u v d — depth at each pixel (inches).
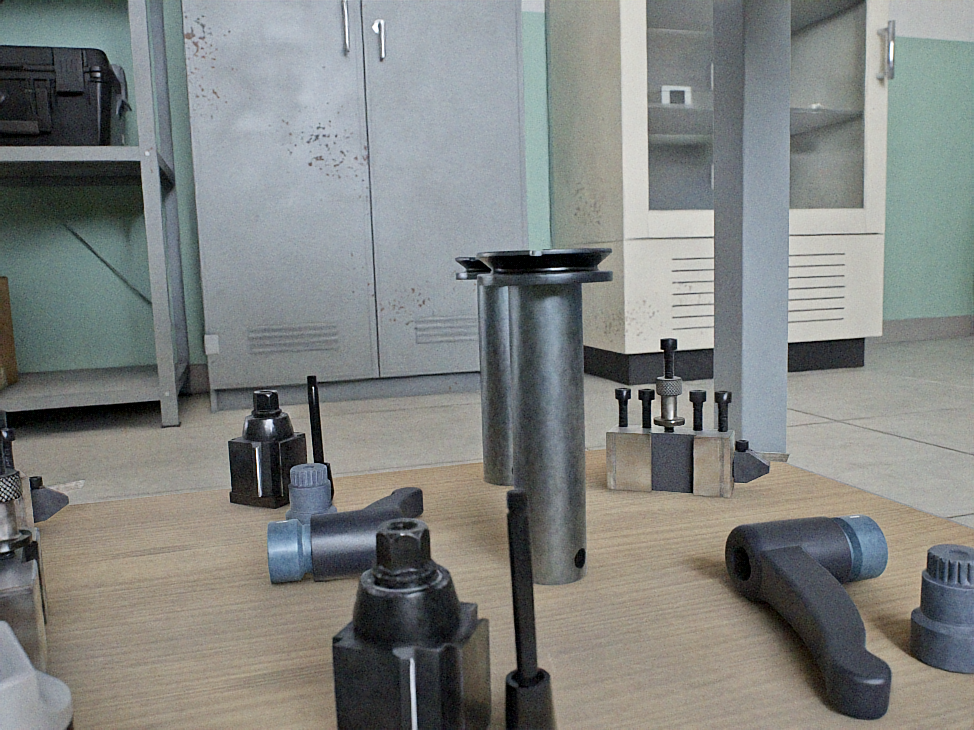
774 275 28.96
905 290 127.80
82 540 21.24
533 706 10.94
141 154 73.08
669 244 89.88
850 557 15.87
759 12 27.62
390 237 86.36
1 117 72.63
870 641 14.22
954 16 124.77
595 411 77.34
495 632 15.15
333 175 83.92
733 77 28.28
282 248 83.27
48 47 73.27
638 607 16.02
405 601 10.62
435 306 88.62
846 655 12.19
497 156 88.74
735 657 13.85
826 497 22.80
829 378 92.72
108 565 19.32
